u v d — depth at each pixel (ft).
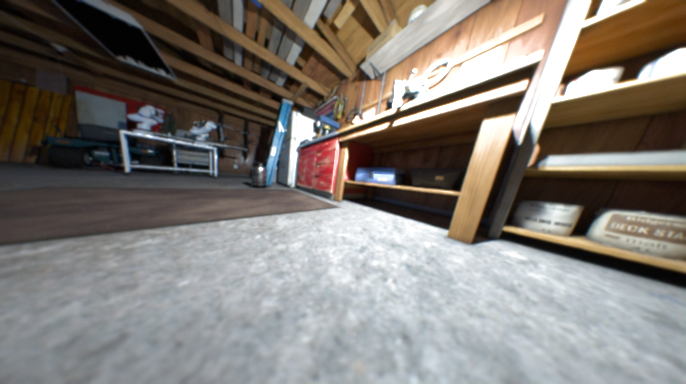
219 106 11.724
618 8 1.444
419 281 1.040
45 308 0.633
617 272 1.457
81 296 0.701
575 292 1.079
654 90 1.420
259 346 0.567
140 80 9.020
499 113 1.627
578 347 0.676
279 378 0.483
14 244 1.037
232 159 14.892
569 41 1.659
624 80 1.931
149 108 6.938
